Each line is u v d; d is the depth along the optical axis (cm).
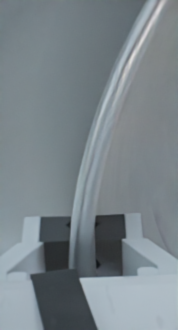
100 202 31.1
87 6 36.7
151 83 34.8
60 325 20.8
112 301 22.6
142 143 36.0
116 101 24.6
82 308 21.6
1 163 37.7
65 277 23.4
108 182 32.3
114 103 24.6
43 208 39.0
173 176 39.4
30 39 36.4
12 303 22.5
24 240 26.7
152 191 37.7
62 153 38.5
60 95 37.6
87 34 37.1
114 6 37.1
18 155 37.9
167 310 22.3
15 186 38.3
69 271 23.7
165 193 38.8
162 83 36.1
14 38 36.2
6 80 36.6
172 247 39.0
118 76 24.4
